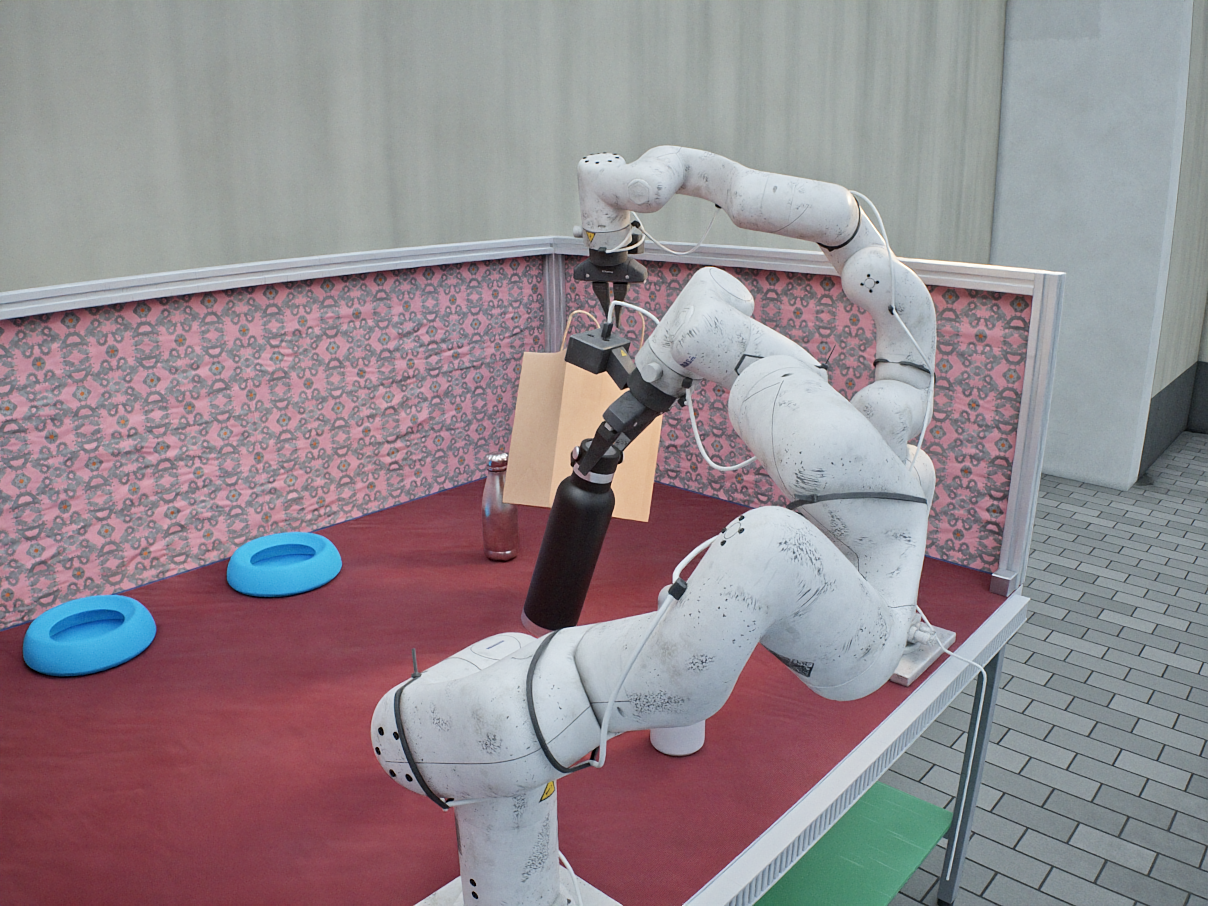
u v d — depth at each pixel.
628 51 2.427
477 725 0.625
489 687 0.629
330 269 1.770
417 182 2.034
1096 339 4.367
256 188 1.758
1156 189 3.998
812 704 1.275
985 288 1.526
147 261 1.631
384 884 0.940
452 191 2.110
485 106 2.124
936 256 4.143
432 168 2.055
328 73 1.813
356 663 1.391
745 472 2.023
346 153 1.887
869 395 1.225
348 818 1.043
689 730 1.147
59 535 1.512
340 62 1.826
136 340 1.549
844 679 0.622
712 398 2.037
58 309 1.402
